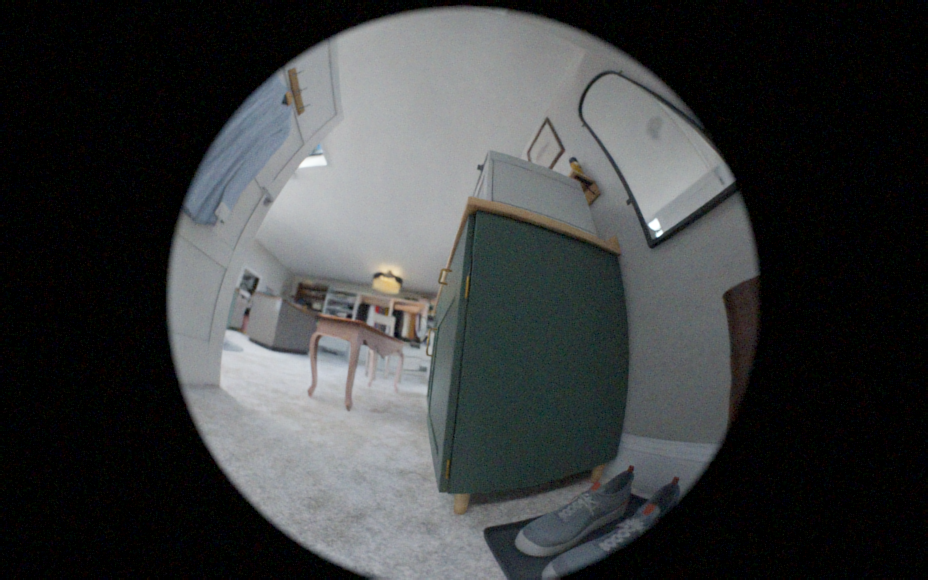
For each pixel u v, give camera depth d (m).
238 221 0.523
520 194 0.576
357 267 4.895
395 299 5.771
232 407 0.366
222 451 0.147
